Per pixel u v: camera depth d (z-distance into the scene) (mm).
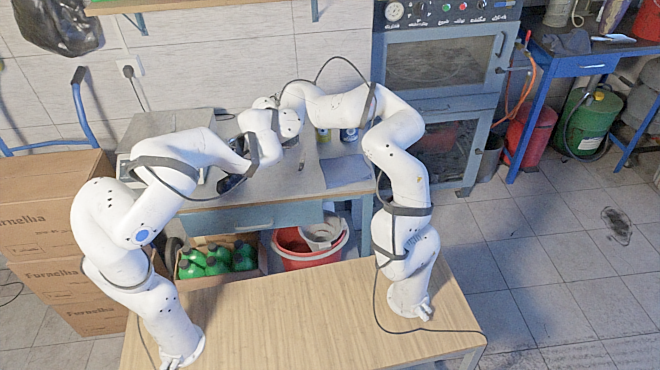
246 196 1342
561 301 1956
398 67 2051
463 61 2164
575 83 2649
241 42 1502
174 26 1436
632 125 2524
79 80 1422
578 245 2188
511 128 2517
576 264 2103
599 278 2041
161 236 2166
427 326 1179
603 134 2474
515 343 1817
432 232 1036
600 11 2164
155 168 732
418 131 953
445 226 2315
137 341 1177
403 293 1152
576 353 1776
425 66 2076
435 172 2292
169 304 961
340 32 1518
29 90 1536
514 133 2501
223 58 1536
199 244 1924
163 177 724
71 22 1328
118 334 1913
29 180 1372
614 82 2678
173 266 2024
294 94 1147
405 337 1158
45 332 1933
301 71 1608
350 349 1138
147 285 898
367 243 1573
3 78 1494
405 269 977
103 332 1891
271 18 1455
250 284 1301
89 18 1342
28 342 1900
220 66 1556
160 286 949
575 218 2324
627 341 1806
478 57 2131
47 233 1419
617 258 2121
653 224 2273
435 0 1631
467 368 1242
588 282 2026
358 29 1519
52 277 1572
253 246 1829
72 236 1444
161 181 719
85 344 1883
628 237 2215
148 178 744
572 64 2000
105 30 1419
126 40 1451
